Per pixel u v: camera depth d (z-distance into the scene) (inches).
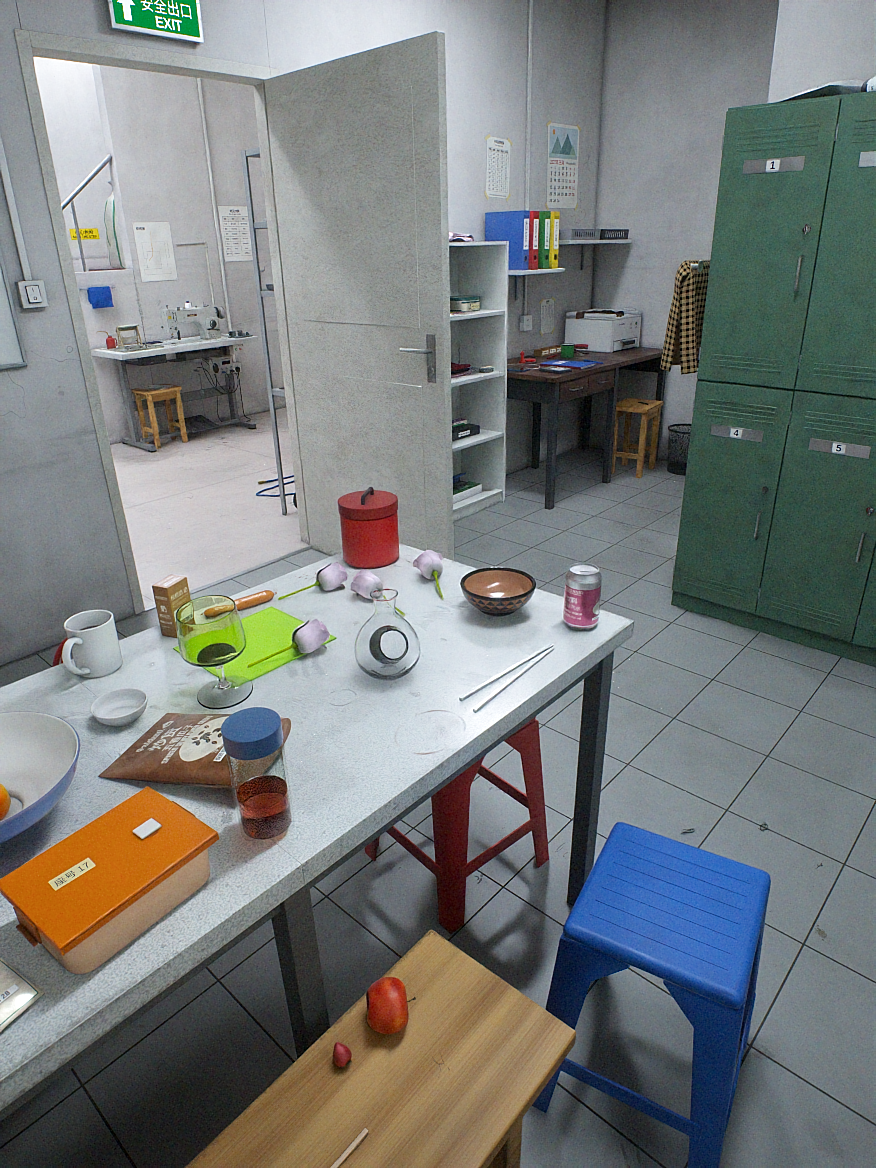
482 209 157.46
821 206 86.59
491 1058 36.34
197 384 249.88
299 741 42.14
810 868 69.01
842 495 96.00
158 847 31.22
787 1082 51.12
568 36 162.68
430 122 94.78
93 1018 27.05
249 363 262.71
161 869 30.08
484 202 157.32
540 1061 36.12
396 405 116.43
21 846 34.95
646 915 43.98
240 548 148.10
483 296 154.18
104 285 218.21
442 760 40.27
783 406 97.39
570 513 161.97
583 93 172.05
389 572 63.67
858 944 61.20
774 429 99.19
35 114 91.72
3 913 31.30
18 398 99.89
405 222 102.99
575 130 173.51
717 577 112.25
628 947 42.02
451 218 151.40
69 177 242.81
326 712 44.72
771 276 93.02
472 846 73.09
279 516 165.22
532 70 157.12
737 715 91.88
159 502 177.05
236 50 108.69
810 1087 50.71
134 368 232.09
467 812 60.95
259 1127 33.56
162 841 31.54
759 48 151.91
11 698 46.90
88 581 114.61
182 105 220.14
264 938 63.71
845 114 81.79
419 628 54.23
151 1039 55.39
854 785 79.34
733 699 95.11
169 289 233.44
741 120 89.22
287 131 112.65
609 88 175.86
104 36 95.07
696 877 46.46
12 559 105.09
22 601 107.75
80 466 108.84
